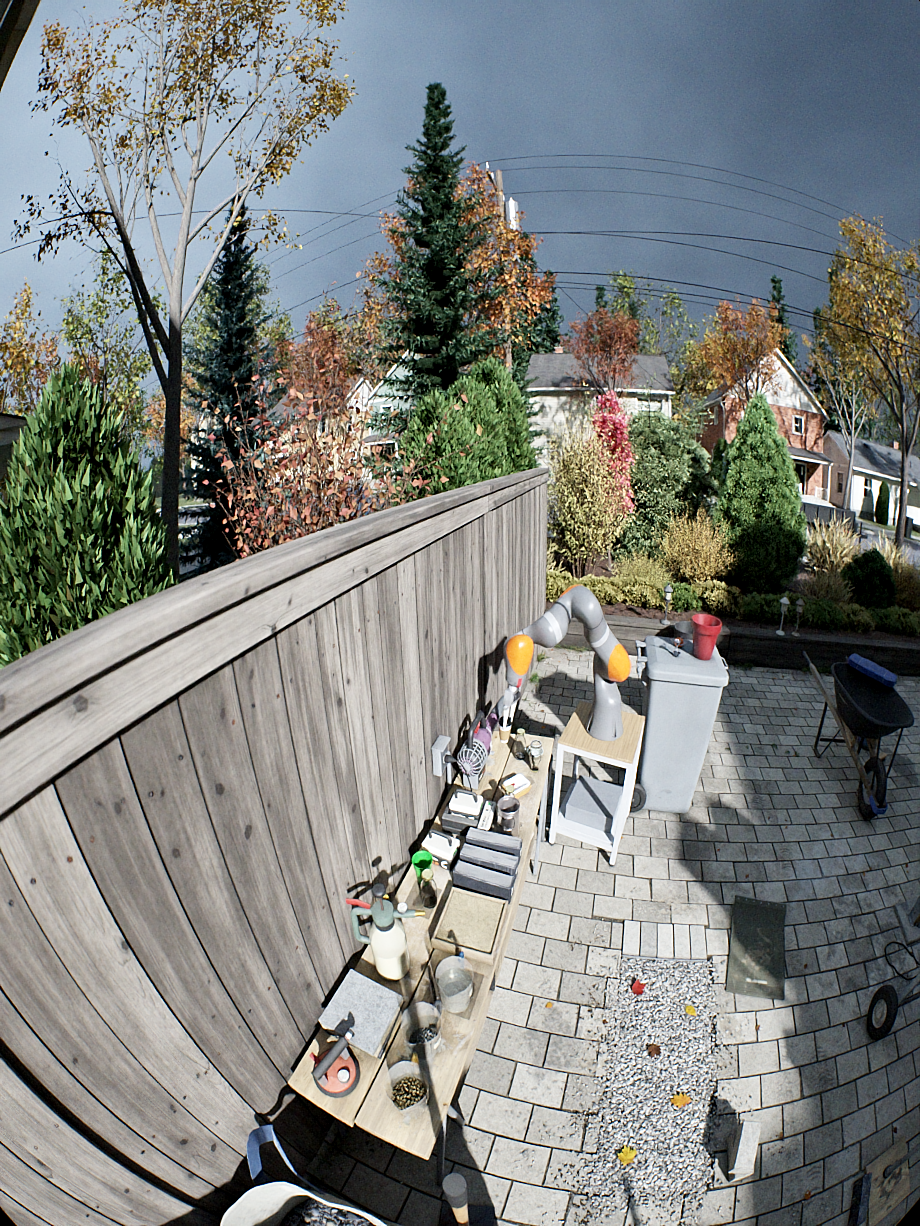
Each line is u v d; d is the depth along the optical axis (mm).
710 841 2256
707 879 1999
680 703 2350
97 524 1134
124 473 1378
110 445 1408
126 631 511
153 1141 345
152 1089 408
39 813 352
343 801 1182
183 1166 390
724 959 1511
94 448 1223
